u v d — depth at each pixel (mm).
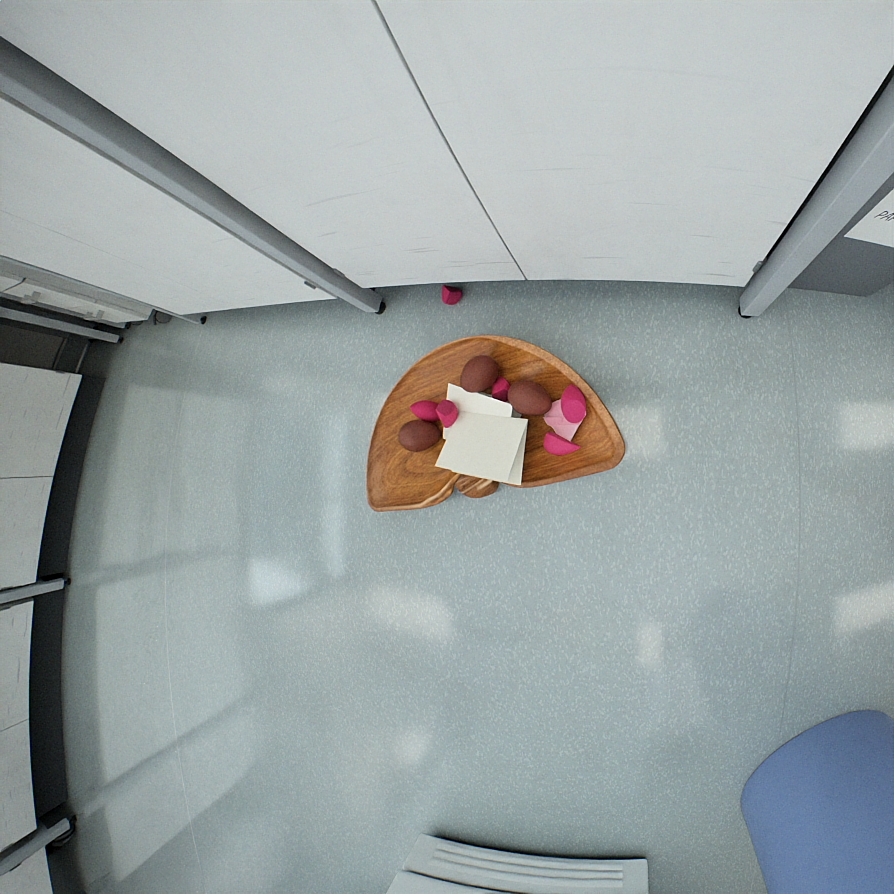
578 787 330
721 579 499
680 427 570
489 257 439
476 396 485
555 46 160
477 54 155
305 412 505
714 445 565
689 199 334
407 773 282
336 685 329
